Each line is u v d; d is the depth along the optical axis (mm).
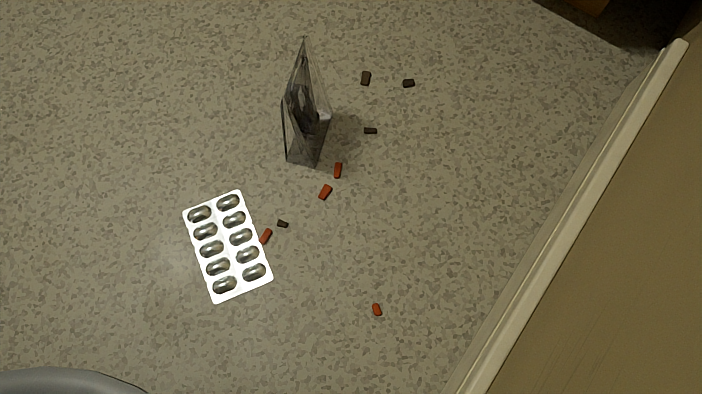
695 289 224
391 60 613
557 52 614
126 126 594
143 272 549
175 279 546
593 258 379
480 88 602
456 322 532
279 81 607
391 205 566
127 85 608
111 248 556
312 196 569
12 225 564
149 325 534
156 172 579
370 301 538
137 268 550
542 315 410
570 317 348
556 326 363
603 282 331
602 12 628
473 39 620
